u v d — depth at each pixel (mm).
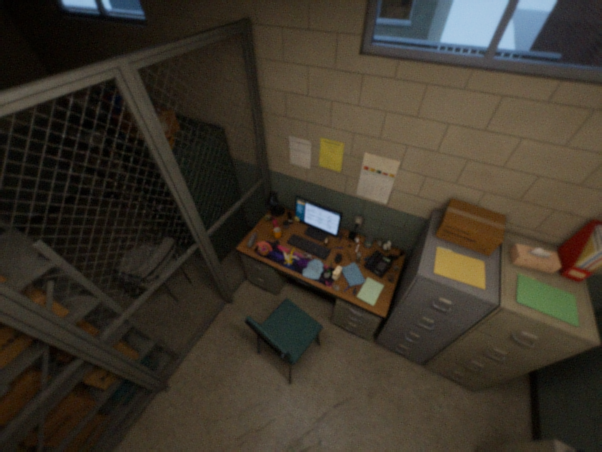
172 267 1958
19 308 1157
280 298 3005
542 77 1301
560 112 1340
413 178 1978
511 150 1554
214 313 2781
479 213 1786
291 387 2401
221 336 2721
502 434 2154
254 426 2210
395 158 1939
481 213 1786
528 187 1644
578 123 1336
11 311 1134
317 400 2330
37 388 1595
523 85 1339
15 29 3065
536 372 2370
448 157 1753
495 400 2313
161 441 2150
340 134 2022
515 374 1885
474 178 1764
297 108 2049
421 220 2200
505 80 1359
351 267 2383
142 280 2618
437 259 1730
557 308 1490
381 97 1701
